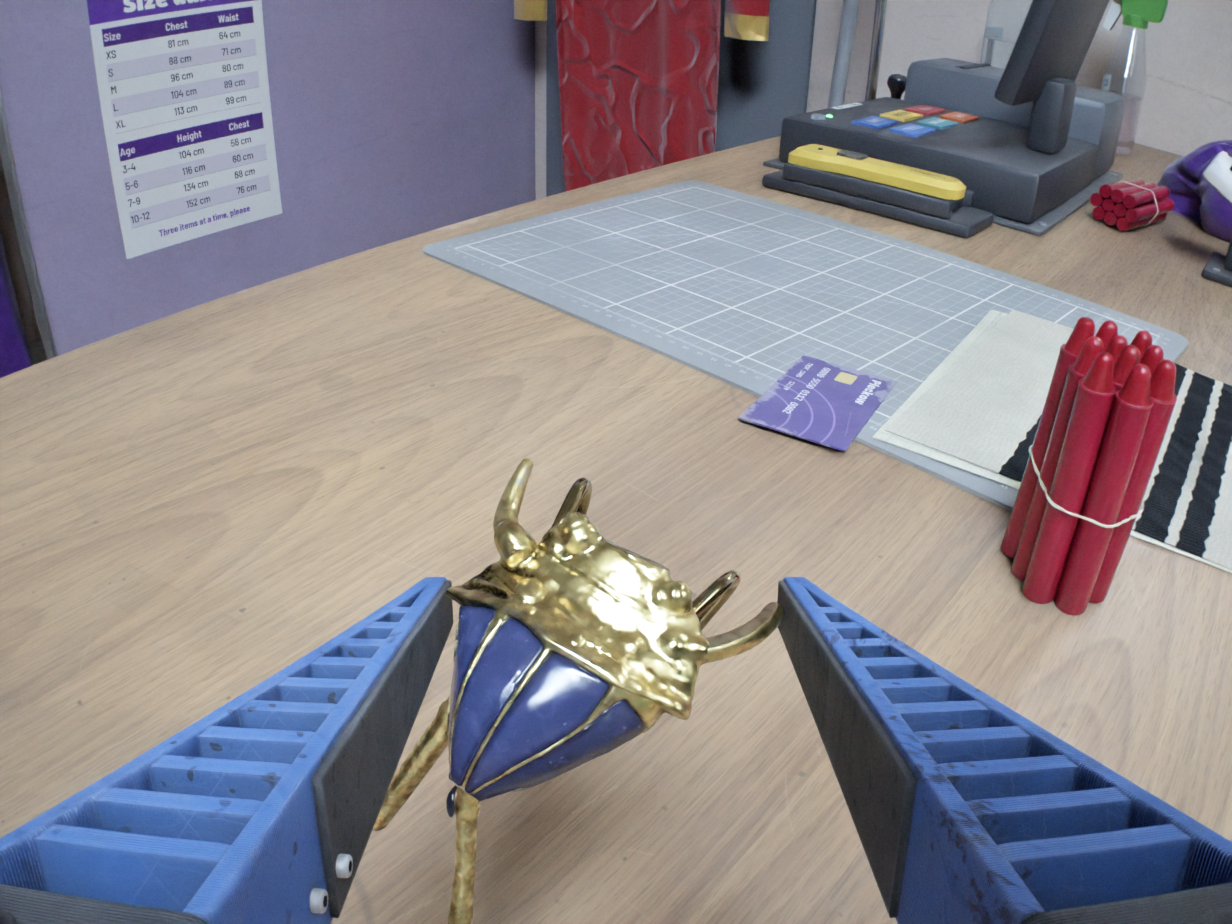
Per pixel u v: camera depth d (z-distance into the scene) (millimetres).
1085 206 844
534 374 478
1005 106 934
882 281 611
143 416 432
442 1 1651
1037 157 780
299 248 1625
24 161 1180
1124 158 1090
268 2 1384
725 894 227
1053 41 715
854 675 118
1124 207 764
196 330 521
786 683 294
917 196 726
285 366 481
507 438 422
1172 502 386
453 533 359
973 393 467
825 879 231
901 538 363
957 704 107
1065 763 89
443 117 1766
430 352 499
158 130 1328
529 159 1994
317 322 532
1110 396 283
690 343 512
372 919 217
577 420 438
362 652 131
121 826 81
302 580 331
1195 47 1097
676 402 456
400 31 1608
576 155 1786
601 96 1703
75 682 279
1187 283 664
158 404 443
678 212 730
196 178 1413
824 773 262
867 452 420
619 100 1678
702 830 245
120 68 1239
